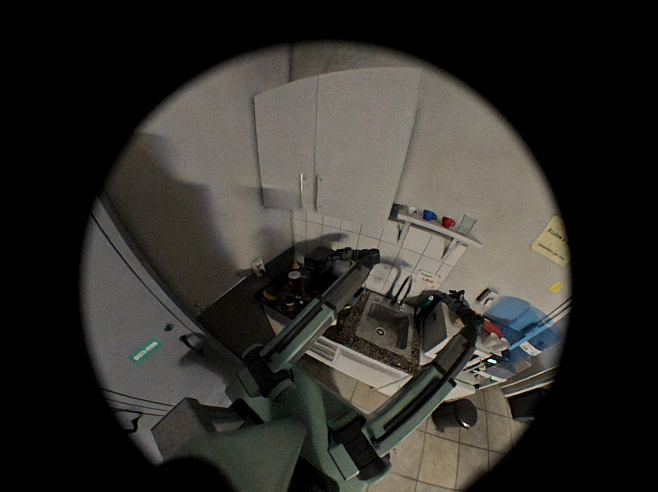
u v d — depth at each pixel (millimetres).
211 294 711
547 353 751
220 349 437
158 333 234
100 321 123
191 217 479
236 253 781
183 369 311
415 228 750
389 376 860
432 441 906
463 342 326
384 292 1149
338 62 357
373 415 293
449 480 621
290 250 1293
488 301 687
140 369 198
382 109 313
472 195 501
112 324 143
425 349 817
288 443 149
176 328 275
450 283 827
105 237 112
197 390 369
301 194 621
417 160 540
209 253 624
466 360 296
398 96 268
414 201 671
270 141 536
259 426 140
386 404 303
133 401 178
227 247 710
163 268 441
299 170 585
